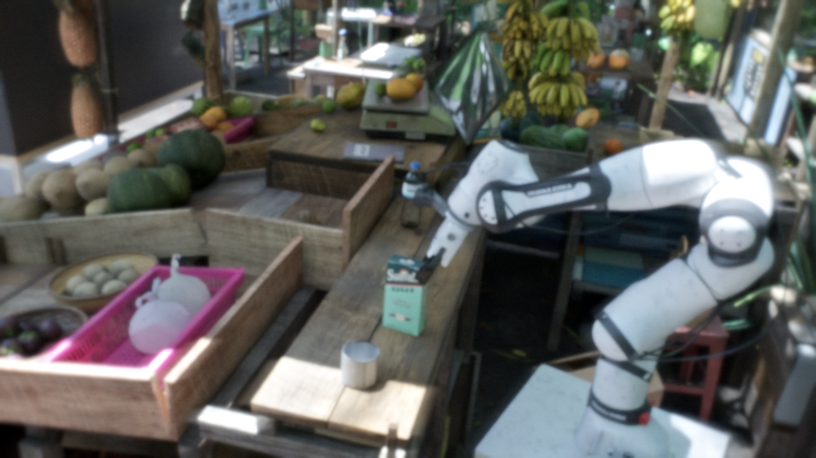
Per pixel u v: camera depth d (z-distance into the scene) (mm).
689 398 3093
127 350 1771
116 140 3281
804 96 5571
